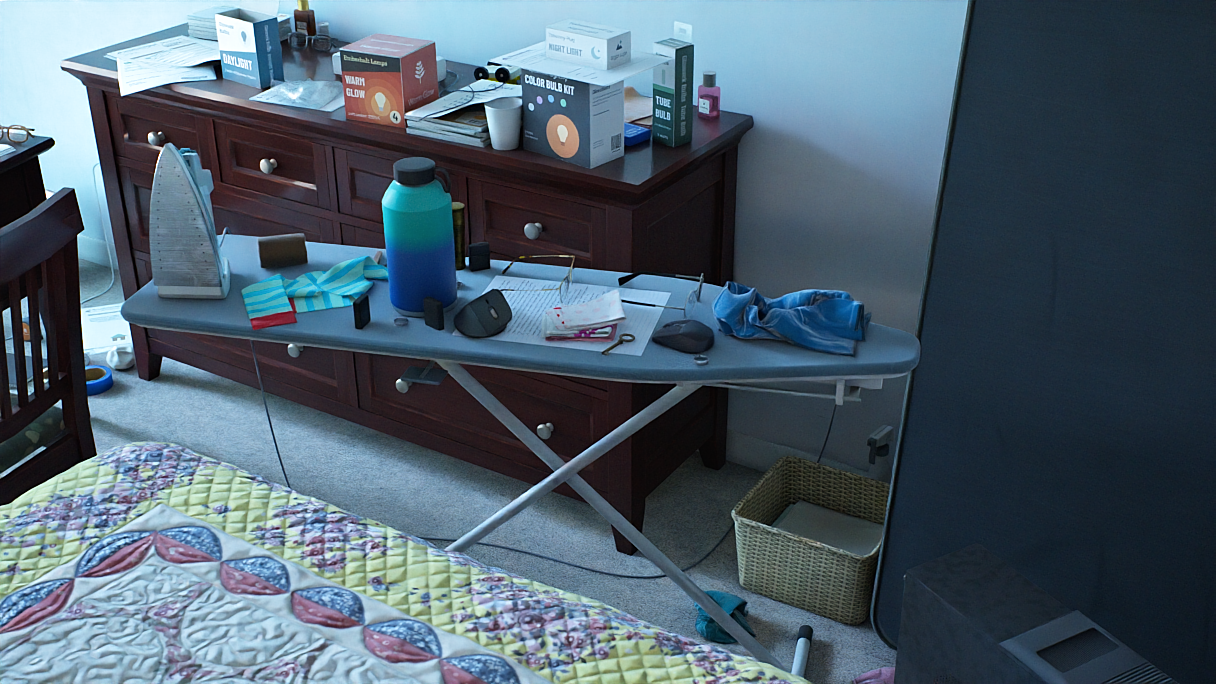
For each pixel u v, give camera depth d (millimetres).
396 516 3247
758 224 3144
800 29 2902
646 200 2757
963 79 2409
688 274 3039
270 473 3412
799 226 3090
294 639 1616
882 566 2731
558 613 1648
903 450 2644
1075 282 2396
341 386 3409
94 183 4257
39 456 2713
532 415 3114
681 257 2990
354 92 2975
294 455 3484
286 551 1763
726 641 2843
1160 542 2433
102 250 4471
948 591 2220
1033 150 2377
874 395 3161
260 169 3266
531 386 3069
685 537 3166
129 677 1560
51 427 2752
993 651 2123
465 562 1768
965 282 2498
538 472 3161
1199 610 2427
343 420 3632
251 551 1764
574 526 3207
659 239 2884
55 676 1562
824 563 2839
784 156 3040
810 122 2974
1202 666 2449
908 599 2282
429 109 2934
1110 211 2336
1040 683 2045
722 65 3032
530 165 2775
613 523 2623
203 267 2442
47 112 4356
